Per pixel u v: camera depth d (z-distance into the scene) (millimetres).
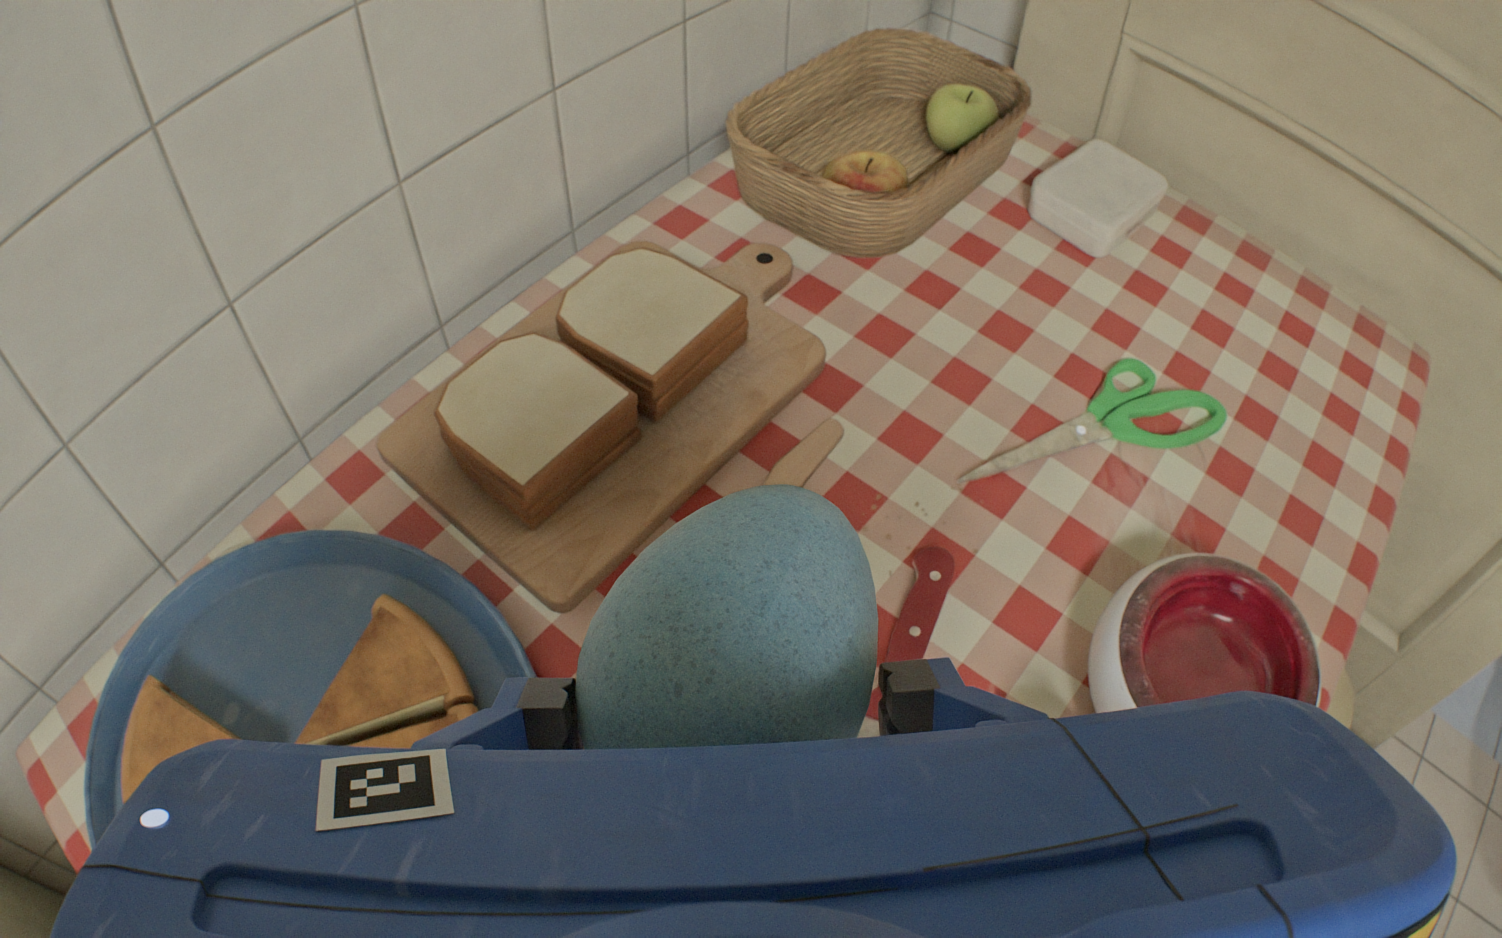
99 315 453
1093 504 634
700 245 773
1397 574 1053
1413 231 776
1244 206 911
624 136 780
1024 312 740
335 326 635
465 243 701
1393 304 843
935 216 777
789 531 183
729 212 799
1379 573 1077
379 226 617
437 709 517
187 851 106
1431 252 771
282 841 112
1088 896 103
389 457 621
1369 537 623
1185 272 783
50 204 384
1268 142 842
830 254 771
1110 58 899
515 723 173
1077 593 594
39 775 478
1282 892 81
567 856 114
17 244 376
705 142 880
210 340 542
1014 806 120
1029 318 736
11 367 410
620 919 85
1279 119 802
